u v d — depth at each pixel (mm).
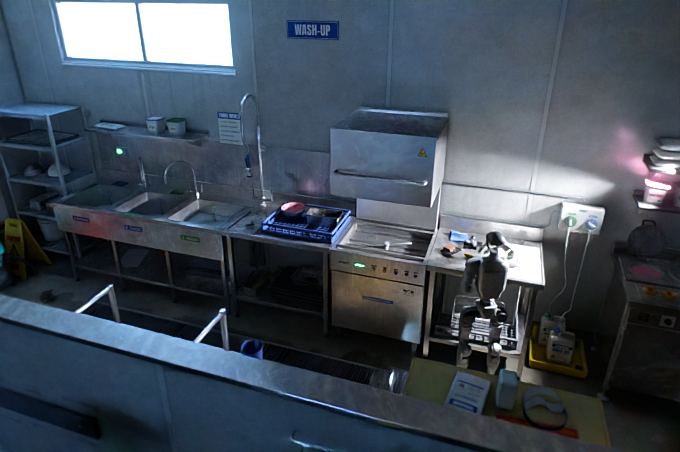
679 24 3227
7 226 5168
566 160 3785
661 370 3458
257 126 4454
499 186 4033
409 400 1777
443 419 1699
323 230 4238
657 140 3457
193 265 5104
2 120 5166
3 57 5084
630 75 3429
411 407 1747
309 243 4049
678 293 3394
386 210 4394
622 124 3563
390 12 3785
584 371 3880
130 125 5021
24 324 2184
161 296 4944
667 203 3551
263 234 4197
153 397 2094
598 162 3715
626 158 3642
